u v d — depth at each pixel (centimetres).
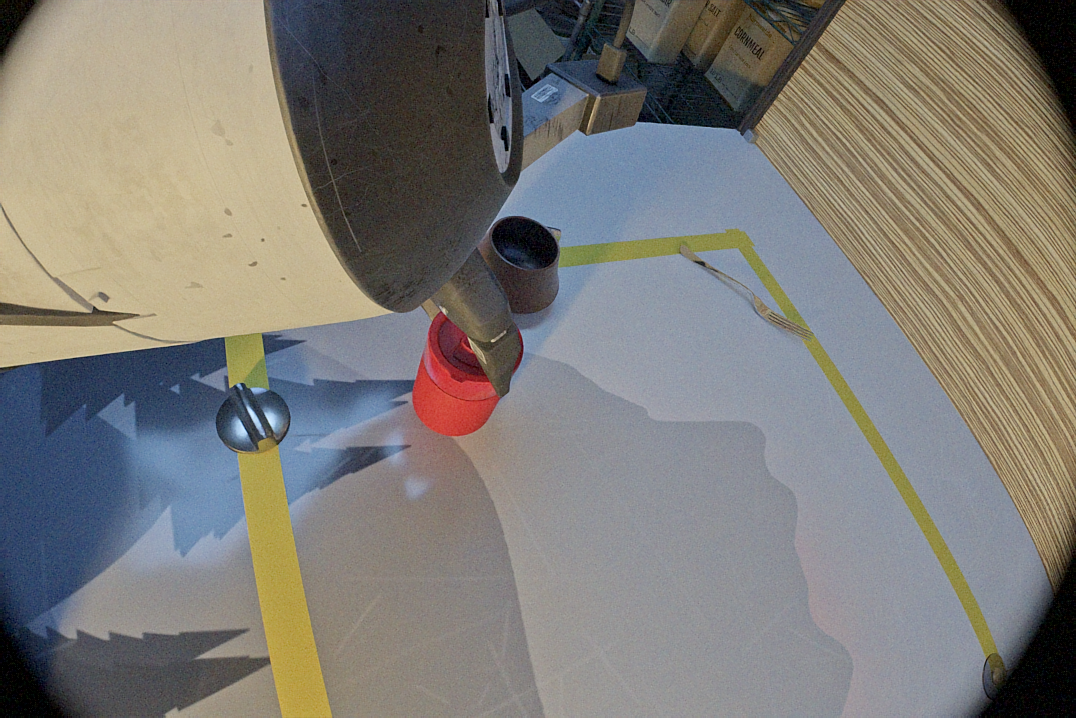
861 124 73.9
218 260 6.8
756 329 63.3
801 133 83.4
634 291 60.4
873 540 50.9
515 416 46.6
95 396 36.5
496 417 46.0
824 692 40.4
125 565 31.4
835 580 46.9
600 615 39.2
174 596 31.4
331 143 5.9
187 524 34.1
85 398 36.1
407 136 6.6
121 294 7.3
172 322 8.1
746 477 50.5
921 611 47.7
